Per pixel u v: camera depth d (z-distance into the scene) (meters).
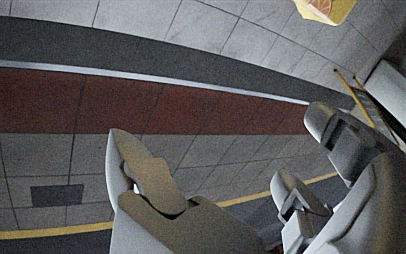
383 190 0.056
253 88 1.602
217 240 0.058
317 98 2.099
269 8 1.182
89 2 0.809
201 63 1.269
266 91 1.689
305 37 1.455
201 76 1.335
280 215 0.160
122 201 0.060
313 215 0.130
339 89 2.179
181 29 1.073
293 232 0.127
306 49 1.544
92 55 0.972
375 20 1.640
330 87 2.067
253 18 1.191
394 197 0.051
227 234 0.061
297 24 1.344
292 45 1.459
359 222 0.056
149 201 0.063
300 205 0.156
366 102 1.865
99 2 0.828
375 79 2.204
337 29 1.527
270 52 1.424
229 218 0.067
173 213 0.062
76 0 0.780
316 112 0.147
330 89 2.093
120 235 0.061
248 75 1.491
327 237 0.074
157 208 0.062
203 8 1.039
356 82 2.251
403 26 1.910
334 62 1.807
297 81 1.767
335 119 0.132
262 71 1.519
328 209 0.140
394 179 0.057
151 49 1.083
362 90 1.991
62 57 0.912
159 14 0.975
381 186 0.058
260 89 1.643
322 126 0.139
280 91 1.763
